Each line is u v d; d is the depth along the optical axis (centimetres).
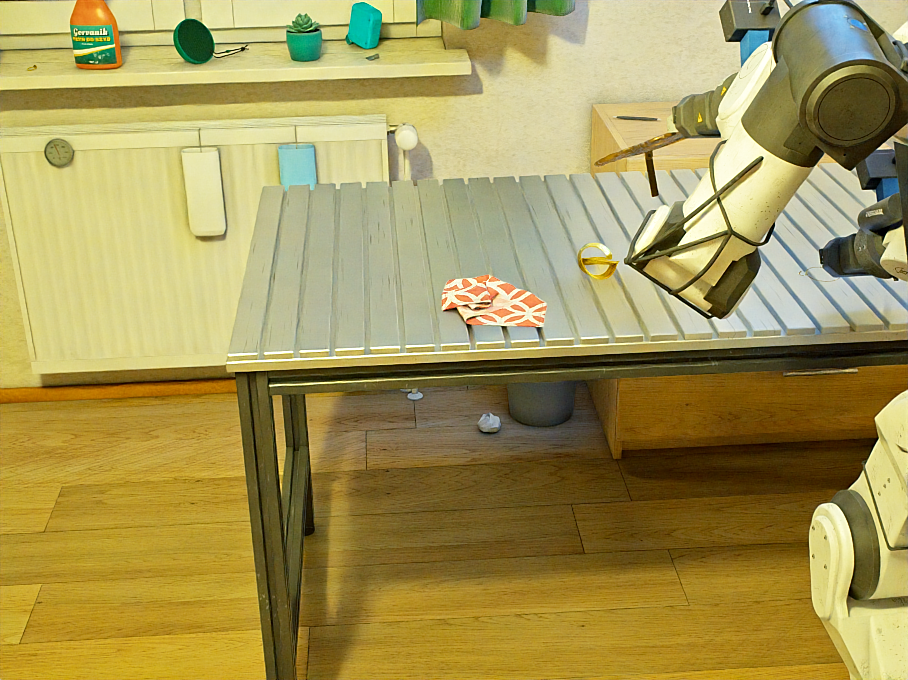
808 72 118.1
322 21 307.9
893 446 148.2
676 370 184.3
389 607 249.9
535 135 311.3
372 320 186.8
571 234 217.7
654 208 228.9
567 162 314.8
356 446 307.5
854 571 162.7
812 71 117.6
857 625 165.3
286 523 237.4
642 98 309.1
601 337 180.2
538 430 312.9
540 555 264.9
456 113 307.7
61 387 330.4
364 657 236.5
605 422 308.7
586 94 307.8
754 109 126.7
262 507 190.5
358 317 187.9
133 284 307.0
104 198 297.6
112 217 299.2
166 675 233.0
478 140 310.9
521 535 271.7
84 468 300.6
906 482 146.6
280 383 181.3
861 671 166.6
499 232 219.3
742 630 241.5
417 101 305.8
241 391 180.9
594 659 234.7
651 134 282.6
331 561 264.4
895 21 305.2
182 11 304.8
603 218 224.7
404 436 311.5
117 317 310.1
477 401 327.3
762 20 157.6
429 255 210.1
